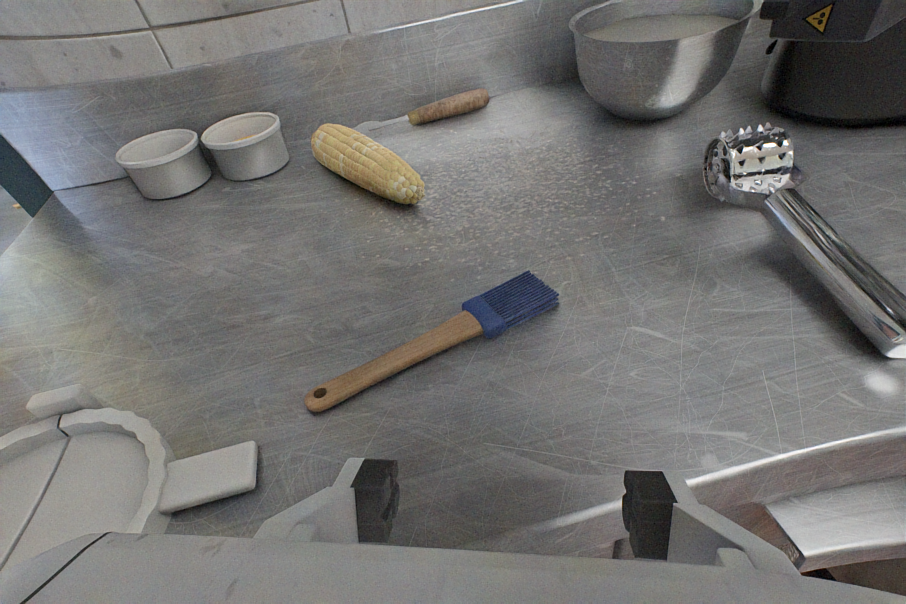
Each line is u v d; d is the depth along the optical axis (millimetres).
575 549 270
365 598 94
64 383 372
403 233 456
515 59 638
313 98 617
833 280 311
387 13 602
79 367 382
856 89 453
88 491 295
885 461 276
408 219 472
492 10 598
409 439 294
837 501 340
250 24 581
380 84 623
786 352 303
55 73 578
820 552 320
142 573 102
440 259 420
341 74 607
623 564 101
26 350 406
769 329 317
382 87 625
